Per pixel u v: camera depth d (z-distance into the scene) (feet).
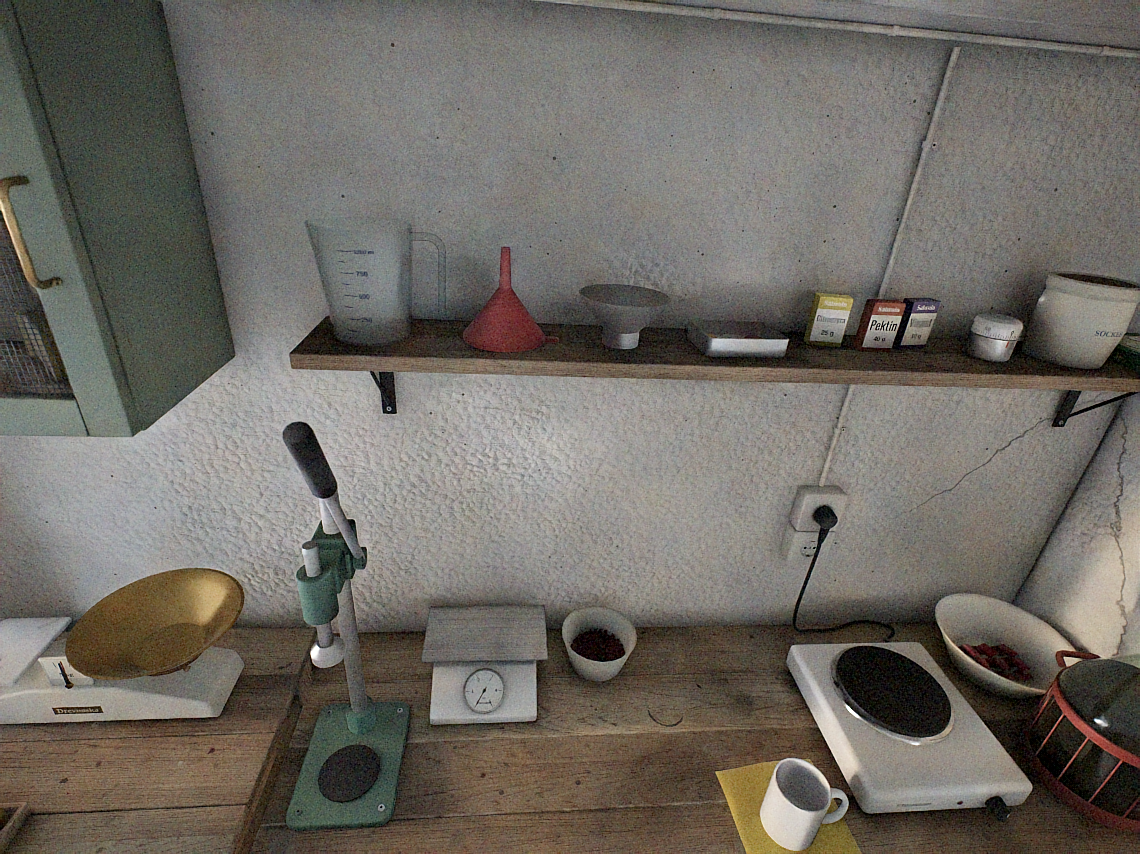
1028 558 4.063
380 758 2.993
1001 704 3.587
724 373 2.562
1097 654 3.653
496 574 3.716
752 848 2.758
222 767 2.875
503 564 3.685
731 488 3.563
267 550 3.475
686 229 2.826
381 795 2.830
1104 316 2.703
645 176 2.704
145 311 2.164
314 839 2.675
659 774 3.053
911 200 2.817
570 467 3.398
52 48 1.706
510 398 3.157
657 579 3.852
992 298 3.136
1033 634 3.890
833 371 2.605
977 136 2.746
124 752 2.910
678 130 2.627
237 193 2.590
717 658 3.765
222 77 2.390
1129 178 2.902
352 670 2.922
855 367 2.645
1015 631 3.962
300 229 2.681
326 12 2.319
